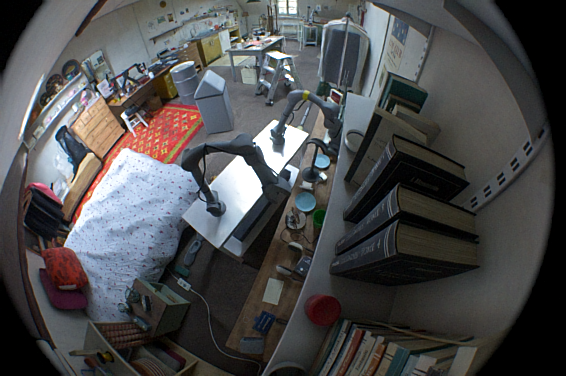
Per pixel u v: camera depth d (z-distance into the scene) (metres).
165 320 0.869
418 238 0.122
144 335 0.759
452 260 0.100
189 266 1.456
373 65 1.109
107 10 1.116
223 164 2.112
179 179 1.519
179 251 1.538
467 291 0.093
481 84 0.112
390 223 0.159
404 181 0.206
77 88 1.558
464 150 0.183
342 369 0.117
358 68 1.328
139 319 0.730
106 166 2.295
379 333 0.125
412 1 0.090
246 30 5.744
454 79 0.195
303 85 3.106
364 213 0.314
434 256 0.108
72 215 1.748
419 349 0.054
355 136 0.484
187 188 1.513
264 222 1.478
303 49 4.582
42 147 1.167
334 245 0.340
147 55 2.746
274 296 0.724
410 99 0.331
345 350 0.145
